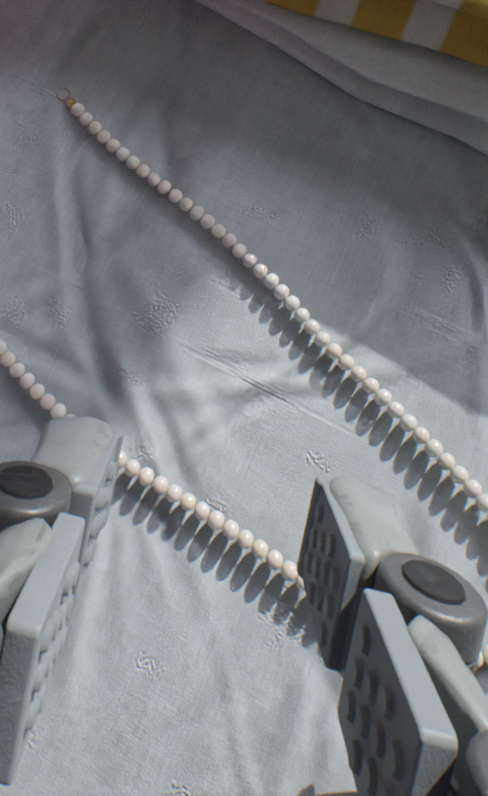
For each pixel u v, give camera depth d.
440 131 0.181
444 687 0.063
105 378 0.172
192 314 0.174
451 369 0.165
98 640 0.154
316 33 0.177
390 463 0.160
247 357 0.170
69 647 0.155
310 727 0.146
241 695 0.149
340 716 0.075
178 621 0.154
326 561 0.090
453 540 0.154
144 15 0.203
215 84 0.194
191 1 0.203
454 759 0.056
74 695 0.152
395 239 0.175
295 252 0.177
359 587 0.082
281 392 0.167
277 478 0.161
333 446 0.162
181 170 0.187
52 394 0.172
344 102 0.188
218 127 0.189
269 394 0.167
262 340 0.171
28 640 0.060
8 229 0.186
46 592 0.065
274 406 0.166
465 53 0.163
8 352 0.173
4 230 0.186
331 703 0.147
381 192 0.179
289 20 0.179
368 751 0.066
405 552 0.085
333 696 0.147
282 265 0.176
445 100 0.168
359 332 0.169
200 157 0.187
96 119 0.194
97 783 0.146
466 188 0.178
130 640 0.154
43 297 0.179
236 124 0.189
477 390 0.163
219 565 0.157
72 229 0.184
